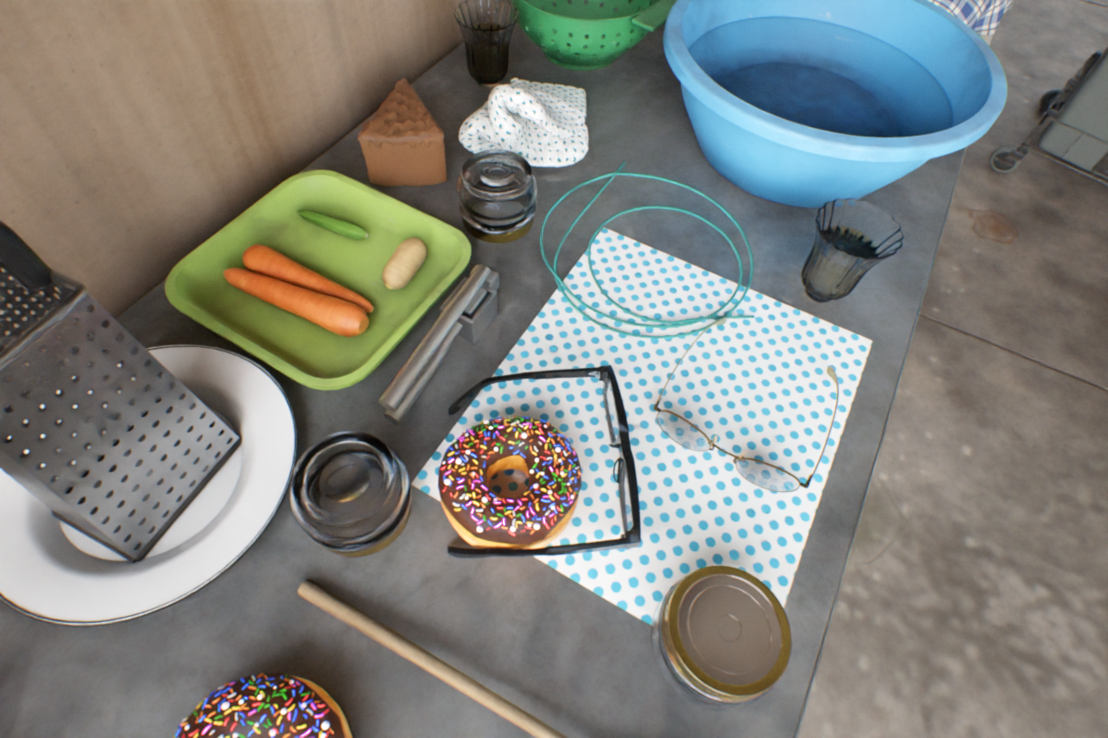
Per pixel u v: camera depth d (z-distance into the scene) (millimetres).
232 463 483
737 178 675
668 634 373
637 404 531
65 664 404
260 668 408
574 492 445
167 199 577
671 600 382
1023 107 2319
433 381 537
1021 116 2286
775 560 460
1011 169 2063
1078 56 2543
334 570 445
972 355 1653
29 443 337
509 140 660
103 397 367
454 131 733
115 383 372
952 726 1160
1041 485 1447
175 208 589
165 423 417
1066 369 1640
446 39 840
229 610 427
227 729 352
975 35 660
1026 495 1431
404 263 576
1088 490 1445
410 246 583
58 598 410
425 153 642
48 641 411
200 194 606
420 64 815
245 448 487
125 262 568
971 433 1518
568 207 667
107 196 526
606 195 681
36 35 433
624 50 776
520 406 525
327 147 731
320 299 545
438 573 446
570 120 706
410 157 642
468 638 423
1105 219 1983
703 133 659
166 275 612
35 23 429
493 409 522
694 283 611
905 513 1394
